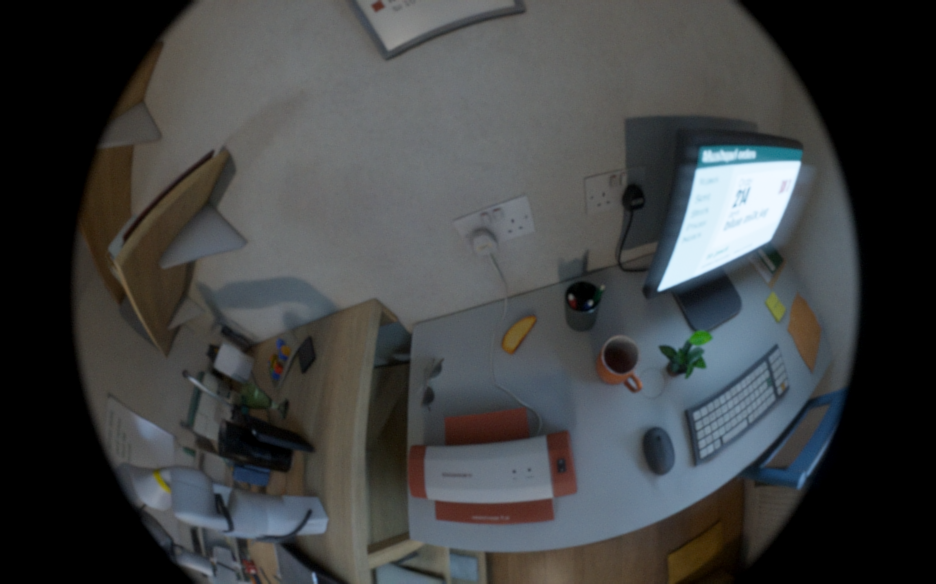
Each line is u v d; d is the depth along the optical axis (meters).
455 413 0.475
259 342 0.813
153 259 0.116
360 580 0.146
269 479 0.336
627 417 0.322
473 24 0.153
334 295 0.564
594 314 0.408
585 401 0.381
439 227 0.423
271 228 0.369
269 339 0.764
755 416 0.132
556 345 0.478
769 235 0.174
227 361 0.608
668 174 0.306
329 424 0.392
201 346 0.909
